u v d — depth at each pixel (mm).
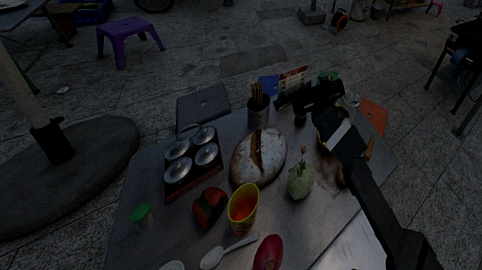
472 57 1542
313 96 493
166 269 453
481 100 1377
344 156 353
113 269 448
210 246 506
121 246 478
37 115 749
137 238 494
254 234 535
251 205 585
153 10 2156
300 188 603
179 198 574
